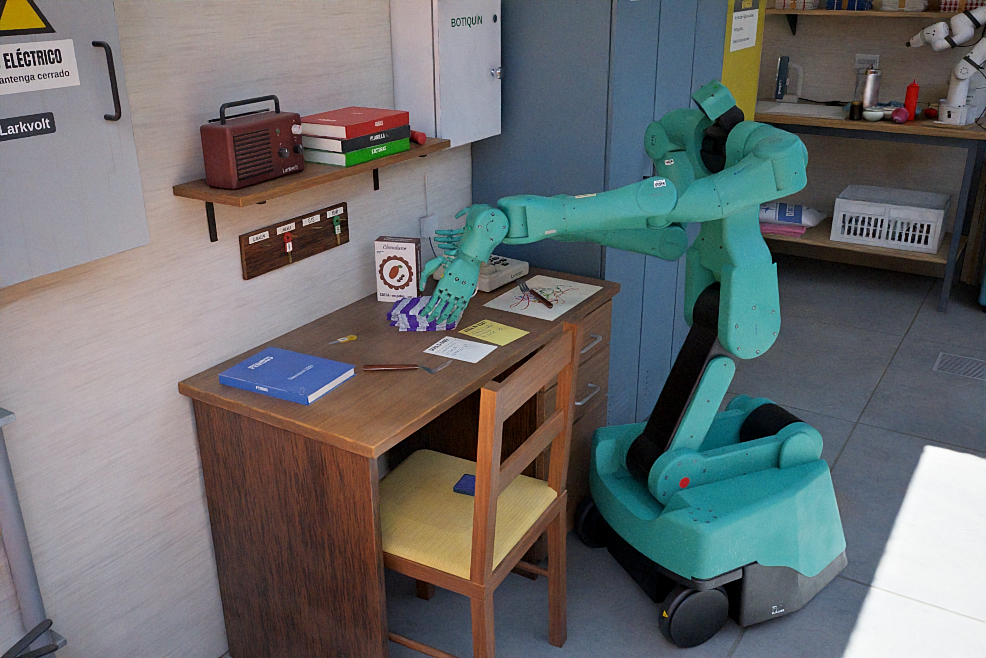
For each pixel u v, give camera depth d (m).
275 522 1.987
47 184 1.494
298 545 1.970
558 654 2.277
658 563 2.244
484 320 2.303
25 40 1.416
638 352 3.030
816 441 2.417
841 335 4.182
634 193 1.911
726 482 2.305
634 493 2.404
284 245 2.163
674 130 2.205
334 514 1.869
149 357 1.910
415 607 2.445
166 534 2.047
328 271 2.337
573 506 2.628
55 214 1.516
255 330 2.157
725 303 2.161
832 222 4.646
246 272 2.077
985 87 4.311
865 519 2.813
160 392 1.953
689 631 2.254
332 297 2.370
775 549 2.262
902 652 2.274
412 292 2.410
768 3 4.940
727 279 2.136
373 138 2.089
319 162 2.068
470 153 2.785
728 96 1.992
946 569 2.581
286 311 2.234
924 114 4.418
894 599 2.461
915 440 3.269
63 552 1.825
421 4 2.279
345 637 1.987
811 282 4.868
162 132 1.828
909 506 2.878
